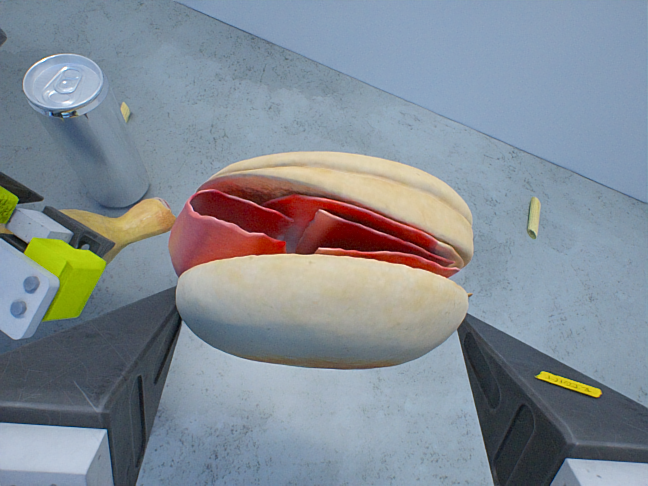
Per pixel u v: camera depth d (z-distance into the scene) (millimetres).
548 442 88
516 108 460
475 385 122
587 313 423
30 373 79
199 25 522
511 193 473
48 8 503
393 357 103
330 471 337
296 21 485
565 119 447
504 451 105
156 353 101
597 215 475
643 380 401
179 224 104
